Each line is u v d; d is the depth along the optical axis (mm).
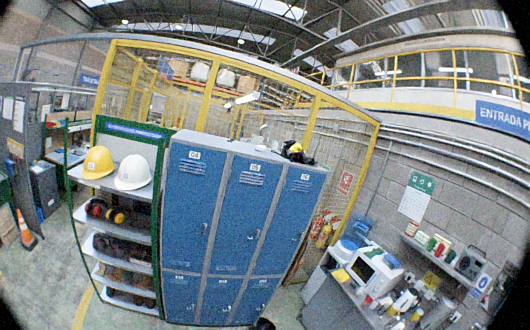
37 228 943
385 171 1636
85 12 4277
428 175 1123
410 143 1348
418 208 1150
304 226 1086
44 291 466
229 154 858
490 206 419
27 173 830
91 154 802
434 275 732
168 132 1169
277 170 940
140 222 1056
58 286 683
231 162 870
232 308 1163
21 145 721
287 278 1206
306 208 1052
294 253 1133
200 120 1309
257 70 1333
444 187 931
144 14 6451
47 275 665
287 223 1043
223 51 1229
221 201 905
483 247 366
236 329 1268
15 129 658
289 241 1087
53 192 1556
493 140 451
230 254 1002
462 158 770
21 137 728
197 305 1070
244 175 899
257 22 8099
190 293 1019
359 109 1654
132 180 884
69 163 1790
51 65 3785
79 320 543
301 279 2109
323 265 1798
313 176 1007
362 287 1056
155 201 867
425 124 1201
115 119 1038
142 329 898
